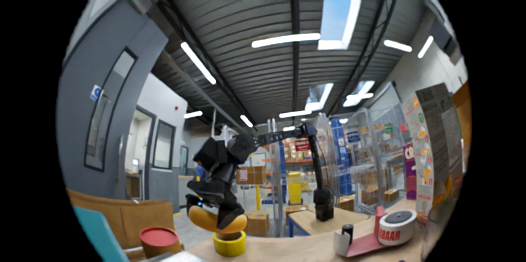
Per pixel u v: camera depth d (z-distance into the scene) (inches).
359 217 15.71
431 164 2.68
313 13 97.30
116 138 16.97
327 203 19.98
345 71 180.43
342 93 240.35
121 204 9.39
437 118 2.81
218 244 7.93
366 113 55.69
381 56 134.30
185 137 249.22
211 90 222.05
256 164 292.13
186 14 84.93
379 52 128.18
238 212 7.64
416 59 79.26
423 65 66.57
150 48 28.41
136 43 21.55
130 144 112.15
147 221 13.24
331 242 7.94
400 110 149.16
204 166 10.23
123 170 17.37
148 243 5.07
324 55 156.25
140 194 76.97
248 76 197.27
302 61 170.04
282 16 104.03
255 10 96.86
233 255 7.50
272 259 7.17
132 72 22.48
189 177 115.51
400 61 122.68
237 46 141.26
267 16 104.05
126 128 20.93
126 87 20.82
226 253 7.41
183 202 96.49
